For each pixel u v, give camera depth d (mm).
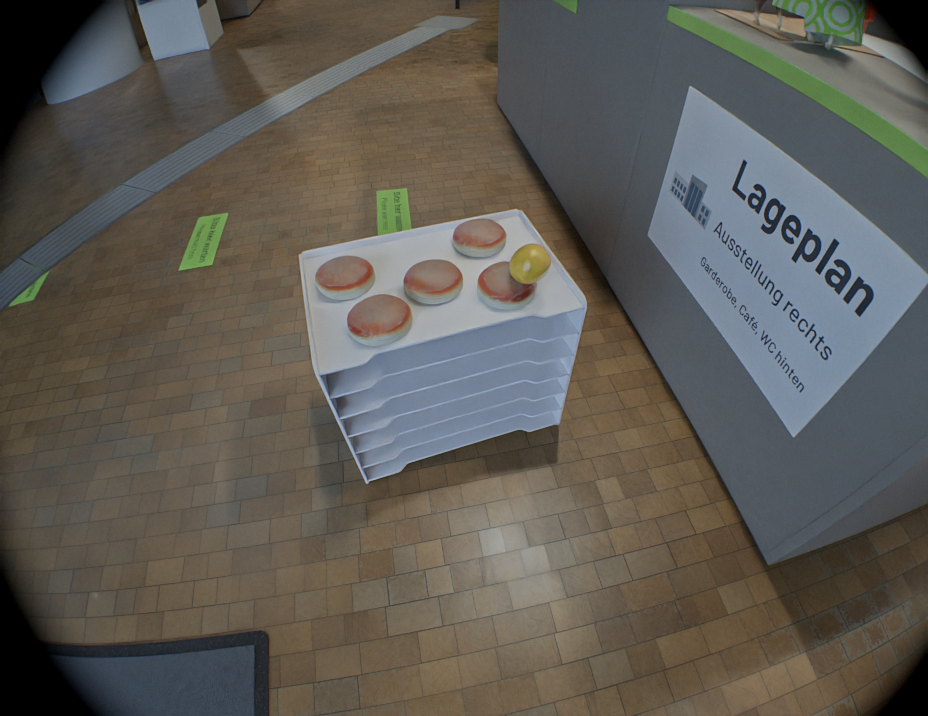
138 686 711
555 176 1704
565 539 918
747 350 834
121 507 945
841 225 587
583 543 913
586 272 1466
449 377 845
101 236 1644
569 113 1465
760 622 804
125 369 1205
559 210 1702
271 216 1689
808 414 706
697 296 963
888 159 497
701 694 730
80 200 1848
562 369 938
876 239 537
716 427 976
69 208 1809
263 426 1090
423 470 1018
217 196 1801
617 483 997
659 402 1137
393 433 911
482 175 1874
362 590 853
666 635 798
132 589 832
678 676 752
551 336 828
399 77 2703
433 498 975
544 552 902
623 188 1208
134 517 931
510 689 746
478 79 2661
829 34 665
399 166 1929
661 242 1066
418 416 937
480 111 2324
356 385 755
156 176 1945
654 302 1154
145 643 766
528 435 1076
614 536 921
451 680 755
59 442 1047
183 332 1297
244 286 1427
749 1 861
